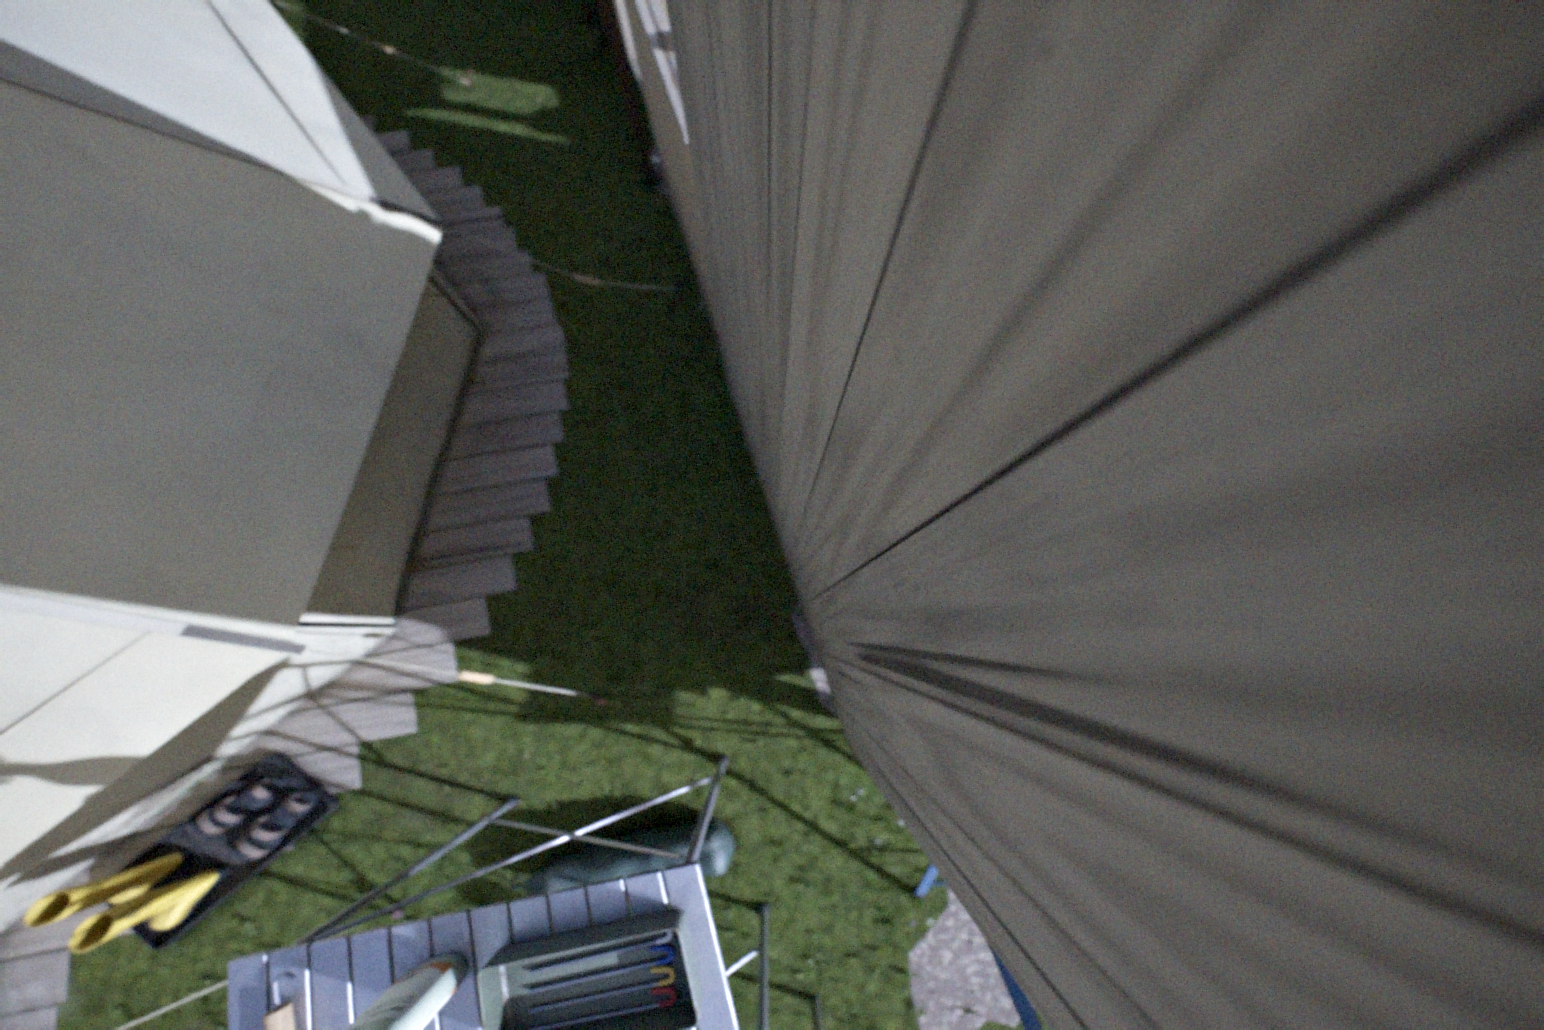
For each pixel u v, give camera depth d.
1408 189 0.073
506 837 1.308
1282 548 0.104
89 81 0.961
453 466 1.604
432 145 2.005
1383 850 0.103
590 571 1.510
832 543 0.605
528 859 1.294
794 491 0.791
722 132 0.511
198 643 0.916
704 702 1.404
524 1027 0.635
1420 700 0.089
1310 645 0.105
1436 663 0.085
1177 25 0.094
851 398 0.359
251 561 0.972
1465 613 0.080
